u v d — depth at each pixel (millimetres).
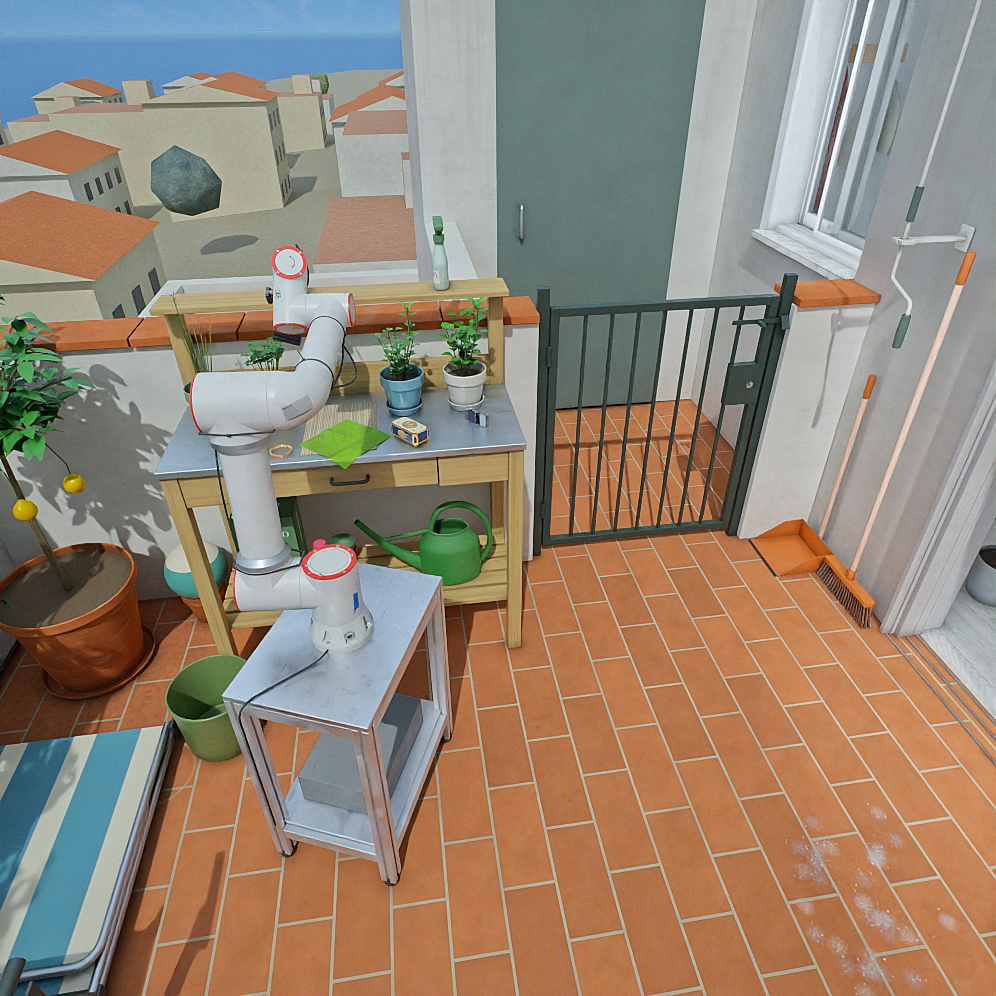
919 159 2129
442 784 1976
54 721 2162
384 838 1609
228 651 2215
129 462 2292
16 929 1580
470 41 2871
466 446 1921
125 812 1816
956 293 1933
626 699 2222
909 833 1849
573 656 2375
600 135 3116
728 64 3065
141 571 2544
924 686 2260
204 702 2163
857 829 1859
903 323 1972
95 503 2358
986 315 1936
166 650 2408
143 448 2272
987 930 1650
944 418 2122
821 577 2694
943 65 2007
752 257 3180
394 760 1762
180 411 2220
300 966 1594
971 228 1951
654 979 1568
